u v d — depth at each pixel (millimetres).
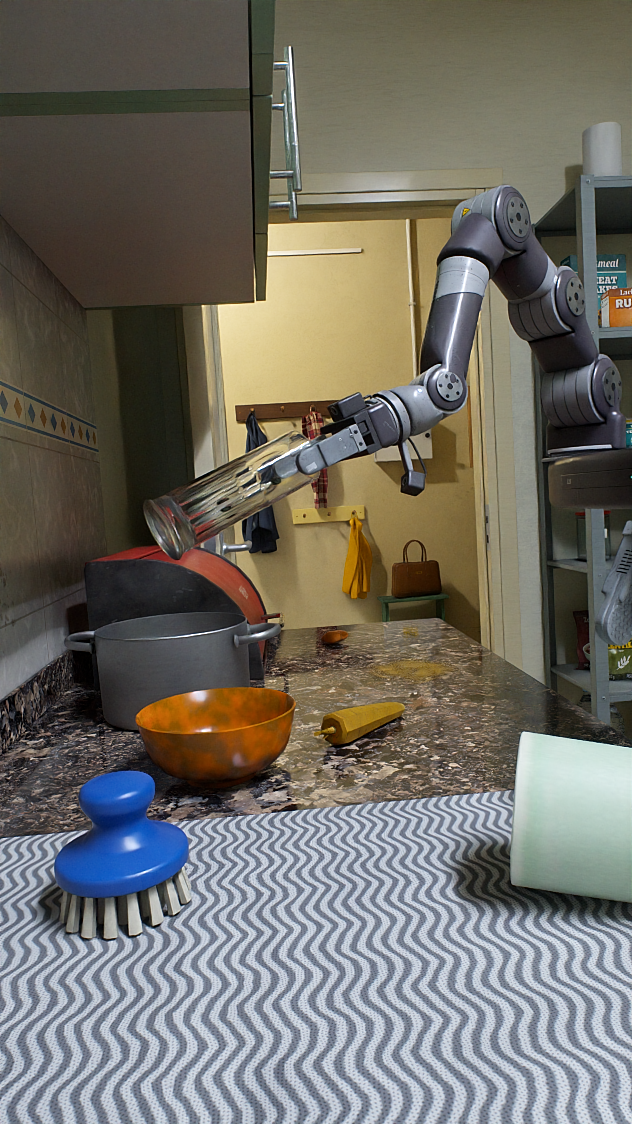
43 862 490
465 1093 280
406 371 4447
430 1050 303
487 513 2481
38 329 967
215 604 955
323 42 2304
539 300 1074
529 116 2373
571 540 2499
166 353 2344
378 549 4523
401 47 2324
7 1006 347
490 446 2447
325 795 574
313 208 2373
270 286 4343
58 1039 323
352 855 472
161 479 2174
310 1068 297
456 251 956
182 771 577
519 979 343
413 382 947
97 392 1357
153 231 924
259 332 4360
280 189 2318
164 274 1095
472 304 944
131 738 750
